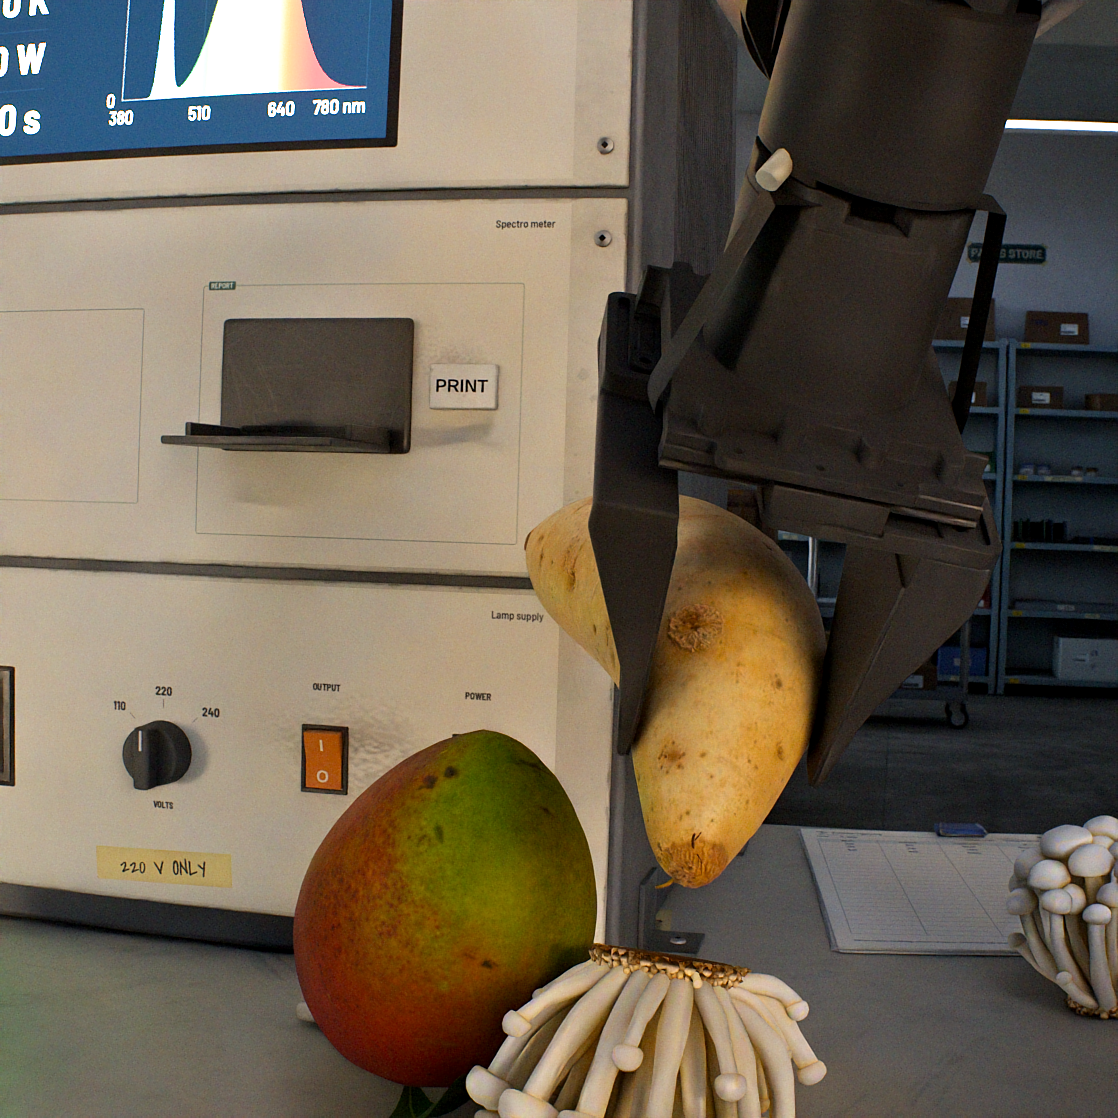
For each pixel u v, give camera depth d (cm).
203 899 75.8
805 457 39.4
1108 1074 60.5
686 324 40.0
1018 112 737.9
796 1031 49.1
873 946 78.7
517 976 51.1
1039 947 69.2
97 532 76.2
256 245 74.2
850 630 44.0
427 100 72.3
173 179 74.9
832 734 43.3
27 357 76.8
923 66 35.1
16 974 69.8
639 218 71.1
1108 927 66.3
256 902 75.2
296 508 74.1
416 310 72.7
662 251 77.2
